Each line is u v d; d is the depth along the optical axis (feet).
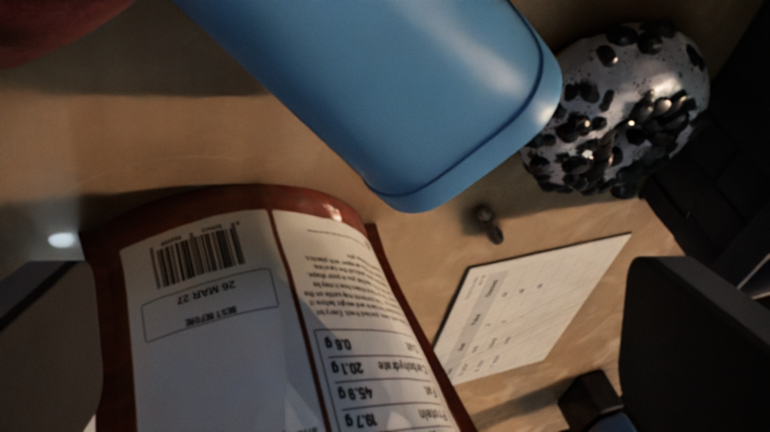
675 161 1.108
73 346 0.290
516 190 1.061
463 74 0.541
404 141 0.572
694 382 0.260
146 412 0.659
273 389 0.686
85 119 0.687
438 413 0.773
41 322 0.260
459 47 0.527
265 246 0.779
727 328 0.237
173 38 0.652
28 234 0.778
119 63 0.653
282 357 0.708
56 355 0.273
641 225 1.306
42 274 0.281
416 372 0.791
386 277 0.932
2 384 0.230
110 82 0.665
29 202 0.743
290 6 0.462
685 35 0.917
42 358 0.260
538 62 0.590
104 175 0.751
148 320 0.719
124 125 0.710
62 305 0.279
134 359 0.694
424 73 0.529
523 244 1.201
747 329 0.234
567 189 0.937
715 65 0.993
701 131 0.905
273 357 0.704
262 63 0.505
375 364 0.756
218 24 0.479
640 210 1.257
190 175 0.796
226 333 0.706
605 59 0.785
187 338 0.701
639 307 0.309
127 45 0.641
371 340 0.773
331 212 0.887
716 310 0.249
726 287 0.271
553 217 1.165
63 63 0.632
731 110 0.994
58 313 0.275
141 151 0.744
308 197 0.874
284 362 0.705
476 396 1.714
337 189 0.909
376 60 0.509
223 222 0.788
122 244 0.785
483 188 1.026
